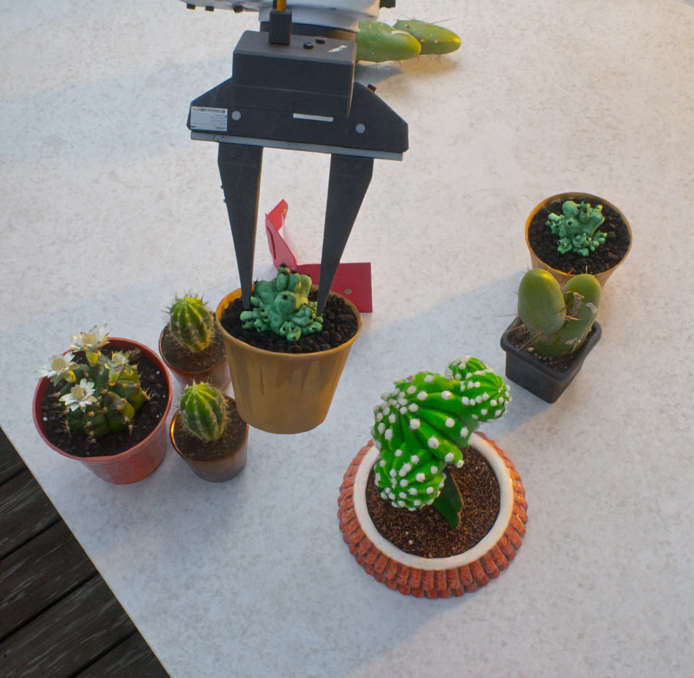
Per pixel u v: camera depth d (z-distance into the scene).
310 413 0.730
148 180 1.152
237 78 0.585
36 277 1.091
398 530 0.905
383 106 0.674
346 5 0.636
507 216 1.106
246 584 0.913
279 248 1.027
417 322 1.044
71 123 1.200
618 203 1.109
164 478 0.968
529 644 0.877
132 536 0.940
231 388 1.014
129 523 0.947
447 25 1.257
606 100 1.185
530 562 0.913
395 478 0.780
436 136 1.168
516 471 0.937
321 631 0.889
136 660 1.699
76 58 1.254
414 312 1.050
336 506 0.947
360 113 0.674
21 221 1.130
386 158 0.686
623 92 1.190
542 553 0.916
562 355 0.946
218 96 0.674
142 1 1.300
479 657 0.873
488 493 0.920
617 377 1.003
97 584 1.767
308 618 0.895
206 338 0.947
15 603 1.756
